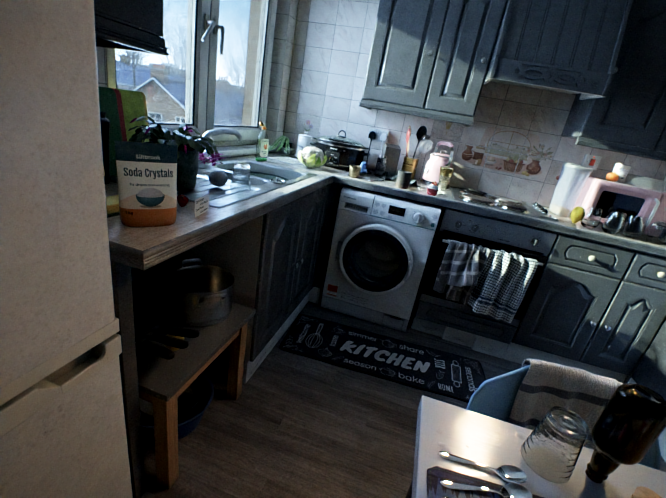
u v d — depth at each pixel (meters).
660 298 1.788
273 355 1.856
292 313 2.120
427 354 2.080
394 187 2.027
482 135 2.319
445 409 0.670
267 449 1.337
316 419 1.510
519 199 2.378
